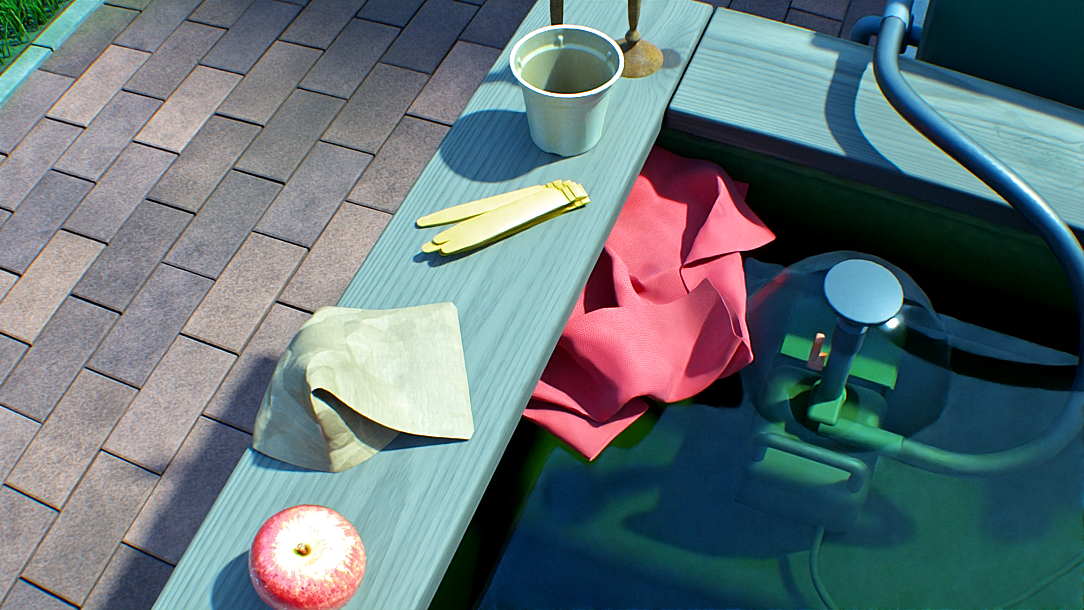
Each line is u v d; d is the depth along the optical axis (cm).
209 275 161.7
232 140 178.8
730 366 90.4
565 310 86.8
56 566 133.0
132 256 164.1
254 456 78.7
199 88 187.1
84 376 150.9
